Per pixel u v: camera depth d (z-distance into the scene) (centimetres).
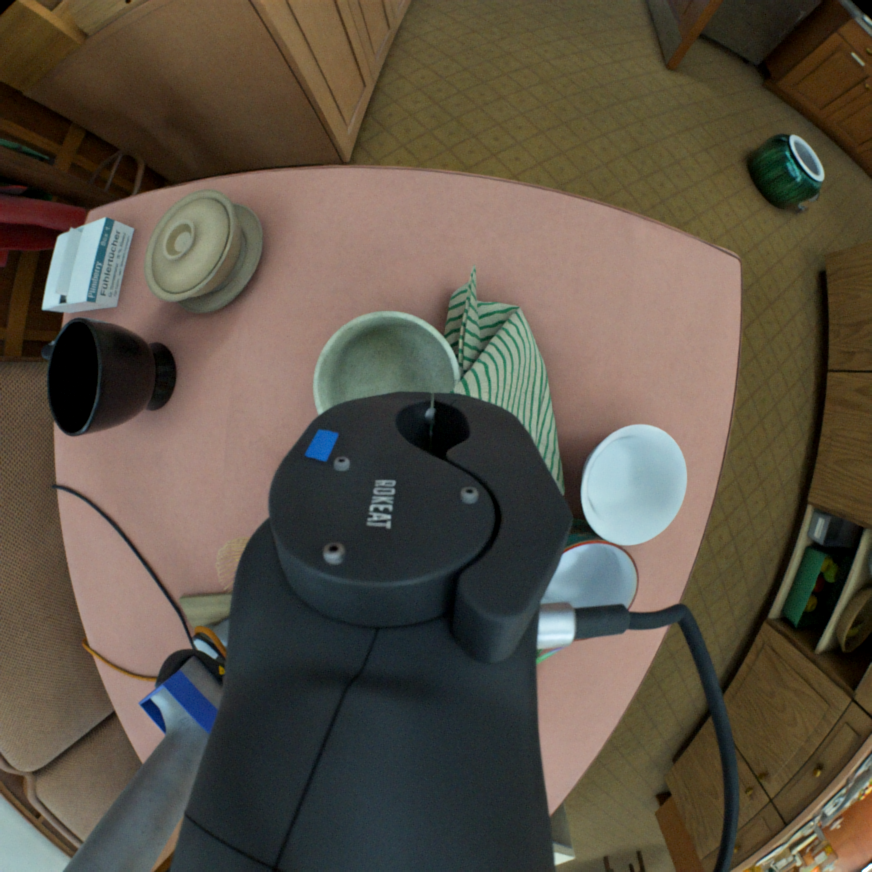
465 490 7.5
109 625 37.9
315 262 29.7
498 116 91.0
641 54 79.2
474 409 12.3
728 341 28.2
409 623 5.9
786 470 100.3
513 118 90.8
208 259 24.7
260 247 28.4
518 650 5.9
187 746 18.4
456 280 29.3
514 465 8.8
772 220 87.0
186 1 19.0
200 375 31.7
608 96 85.8
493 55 86.0
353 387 29.1
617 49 80.1
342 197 28.7
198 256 24.5
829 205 79.9
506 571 5.7
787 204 79.0
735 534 104.9
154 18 19.7
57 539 60.1
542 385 28.0
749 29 44.9
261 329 30.8
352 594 5.5
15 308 47.7
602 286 28.6
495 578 5.6
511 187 27.8
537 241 28.4
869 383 63.7
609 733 35.0
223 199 24.0
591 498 29.4
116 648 38.6
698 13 41.9
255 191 28.9
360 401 12.9
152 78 36.5
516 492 7.7
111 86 32.9
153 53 29.0
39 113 26.3
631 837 136.5
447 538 6.4
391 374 29.4
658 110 84.7
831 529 91.4
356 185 28.5
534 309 29.3
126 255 30.3
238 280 29.2
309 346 30.8
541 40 82.7
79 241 25.4
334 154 82.4
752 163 79.7
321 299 30.2
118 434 33.3
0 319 44.3
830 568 89.2
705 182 88.3
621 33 77.5
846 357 74.4
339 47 54.0
